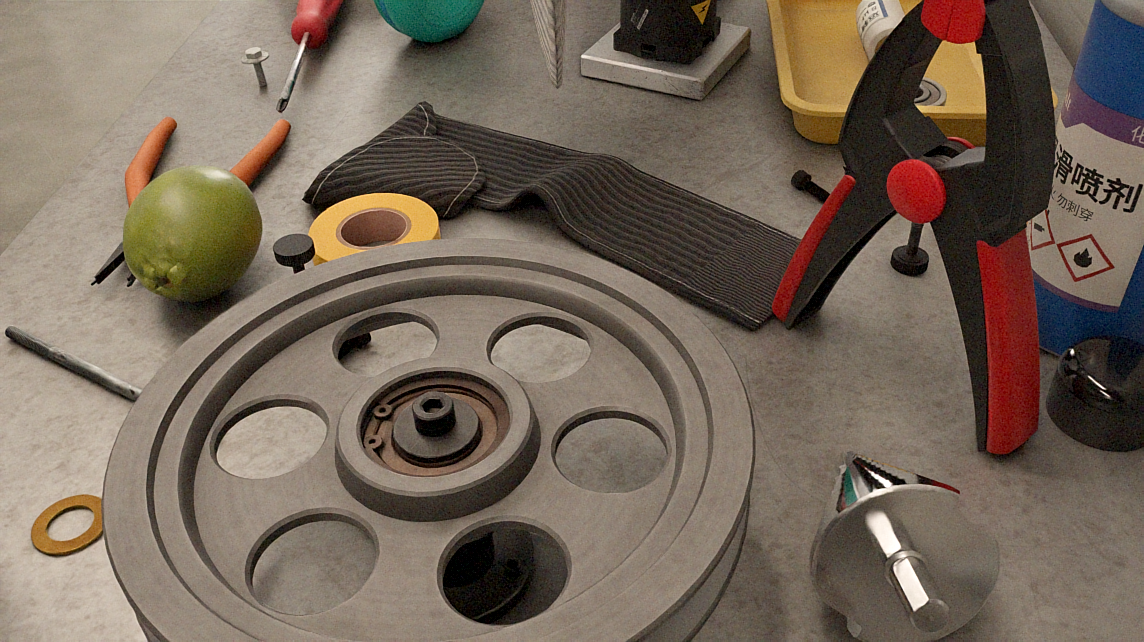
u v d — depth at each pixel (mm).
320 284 383
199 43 727
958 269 379
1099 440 406
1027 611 352
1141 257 406
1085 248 414
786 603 358
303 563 376
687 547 285
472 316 381
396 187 543
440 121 622
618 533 302
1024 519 383
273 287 382
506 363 458
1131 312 423
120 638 354
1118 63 373
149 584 280
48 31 2841
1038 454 407
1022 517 384
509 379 340
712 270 500
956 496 322
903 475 333
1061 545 373
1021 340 380
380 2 684
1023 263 374
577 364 456
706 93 642
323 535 386
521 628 270
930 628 308
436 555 298
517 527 310
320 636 270
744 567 370
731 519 292
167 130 612
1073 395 405
